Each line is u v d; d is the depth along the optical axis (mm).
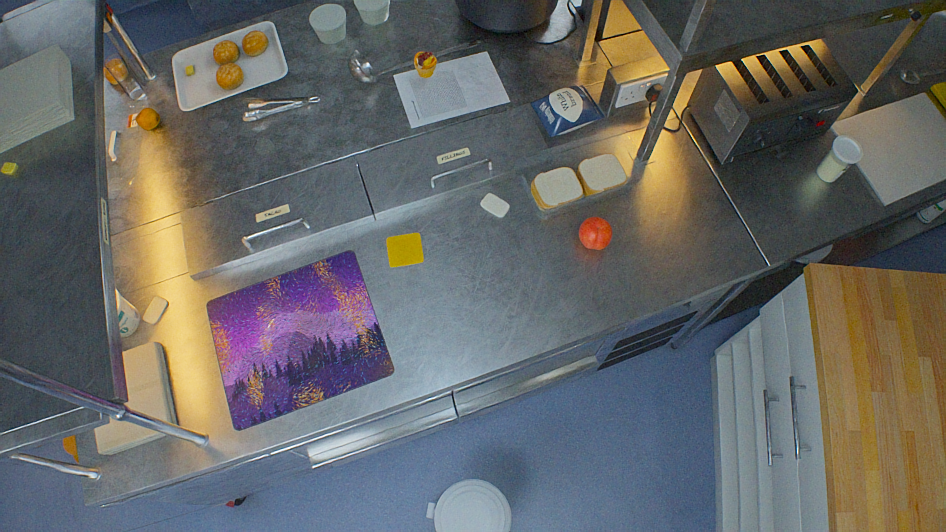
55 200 1111
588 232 1433
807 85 1464
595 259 1481
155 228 1522
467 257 1484
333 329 1404
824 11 1274
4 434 913
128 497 1280
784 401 1537
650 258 1482
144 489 1256
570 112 1551
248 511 2052
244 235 1474
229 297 1438
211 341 1393
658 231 1513
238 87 1717
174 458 1275
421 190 1525
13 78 1173
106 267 1066
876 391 1302
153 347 1344
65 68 1224
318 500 2073
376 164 1559
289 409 1324
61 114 1172
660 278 1459
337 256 1484
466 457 2141
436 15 1835
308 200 1515
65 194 1117
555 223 1523
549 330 1405
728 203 1548
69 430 921
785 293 1594
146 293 1444
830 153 1509
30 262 1053
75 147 1166
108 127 1669
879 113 1671
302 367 1365
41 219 1093
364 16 1836
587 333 1401
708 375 2261
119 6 3096
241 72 1709
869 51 1797
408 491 2090
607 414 2203
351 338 1395
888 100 1709
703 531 2019
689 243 1499
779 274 2183
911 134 1640
